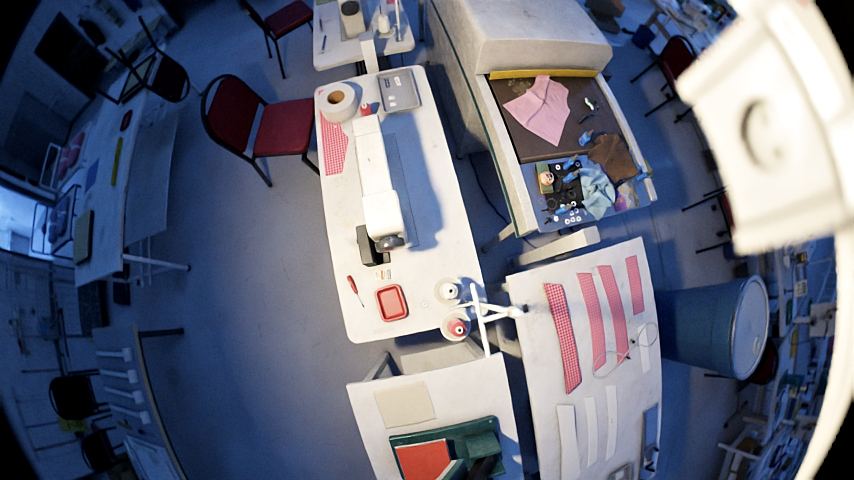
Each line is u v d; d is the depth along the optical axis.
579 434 0.959
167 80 1.514
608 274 1.082
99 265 1.072
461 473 0.690
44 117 1.389
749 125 0.080
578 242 1.011
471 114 1.419
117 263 1.078
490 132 1.187
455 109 1.676
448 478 0.638
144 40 2.222
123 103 1.295
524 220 1.058
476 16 0.967
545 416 0.982
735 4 0.059
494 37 0.942
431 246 1.144
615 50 2.292
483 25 0.955
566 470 0.914
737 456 1.157
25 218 1.313
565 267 1.089
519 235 1.142
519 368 1.546
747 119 0.081
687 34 1.514
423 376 1.019
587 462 0.927
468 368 1.024
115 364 1.139
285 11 1.766
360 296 1.110
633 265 1.088
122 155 1.208
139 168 1.805
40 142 1.551
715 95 0.090
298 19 1.736
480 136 1.683
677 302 1.440
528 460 1.428
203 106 1.107
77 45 2.067
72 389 0.906
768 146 0.070
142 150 1.840
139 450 0.990
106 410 1.277
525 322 1.053
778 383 0.910
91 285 1.660
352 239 1.148
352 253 1.138
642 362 1.008
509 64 1.107
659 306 1.608
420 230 1.155
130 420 1.060
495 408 0.993
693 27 1.547
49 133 1.660
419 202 1.174
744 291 0.866
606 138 1.112
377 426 0.979
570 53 1.041
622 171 1.078
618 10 2.180
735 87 0.073
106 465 0.860
